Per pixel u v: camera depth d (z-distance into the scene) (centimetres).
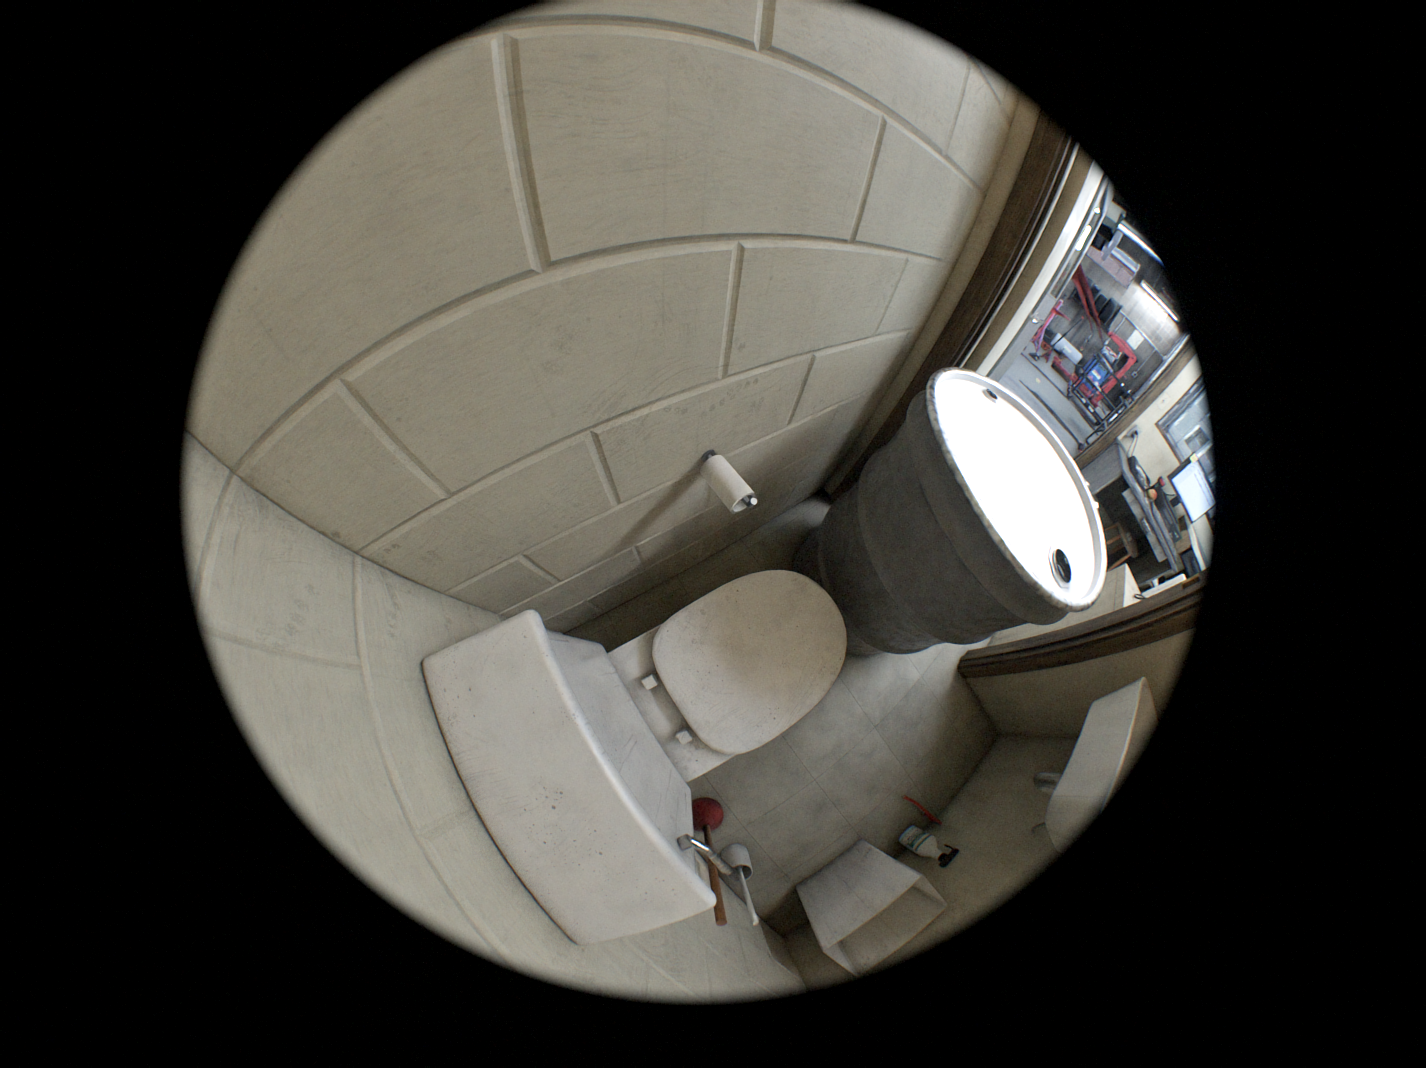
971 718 78.2
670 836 24.1
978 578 36.1
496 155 9.8
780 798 70.3
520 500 38.4
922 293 49.9
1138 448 71.2
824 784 72.1
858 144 17.9
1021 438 48.2
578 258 19.9
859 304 43.4
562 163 12.7
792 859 55.3
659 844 19.7
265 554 10.5
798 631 64.2
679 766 51.0
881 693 89.7
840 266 34.2
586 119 10.4
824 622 65.4
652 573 96.2
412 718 20.9
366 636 21.0
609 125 11.5
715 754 52.8
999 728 70.8
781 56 8.5
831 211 25.7
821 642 62.8
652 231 20.8
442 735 23.7
